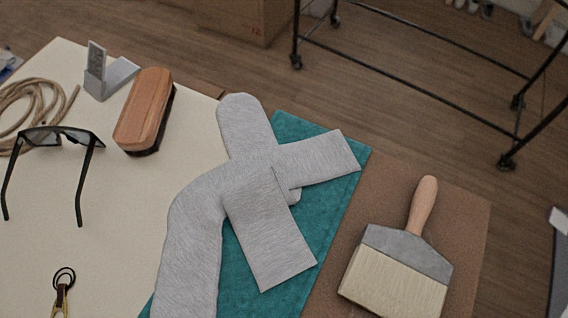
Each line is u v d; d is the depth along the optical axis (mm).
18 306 338
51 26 1870
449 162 1340
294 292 362
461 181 1290
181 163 457
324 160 453
